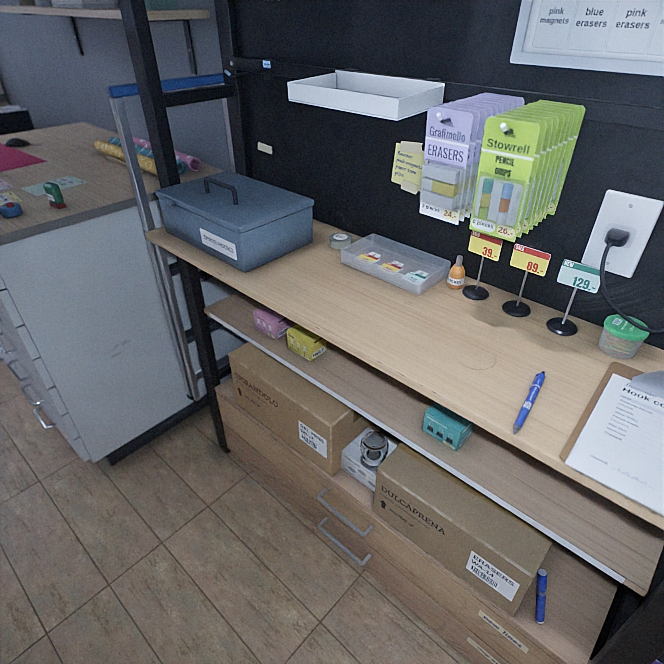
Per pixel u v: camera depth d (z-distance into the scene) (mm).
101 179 1384
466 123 581
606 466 537
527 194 591
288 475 1374
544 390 647
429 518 965
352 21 838
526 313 795
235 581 1305
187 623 1218
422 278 889
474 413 611
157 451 1677
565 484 829
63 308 1252
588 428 584
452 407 631
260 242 913
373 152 935
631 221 668
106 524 1445
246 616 1232
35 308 1198
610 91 625
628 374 670
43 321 1227
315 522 1392
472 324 776
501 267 853
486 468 856
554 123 561
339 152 995
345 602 1261
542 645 888
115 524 1445
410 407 983
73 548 1382
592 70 628
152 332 1499
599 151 664
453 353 713
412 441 908
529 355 710
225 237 906
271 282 889
